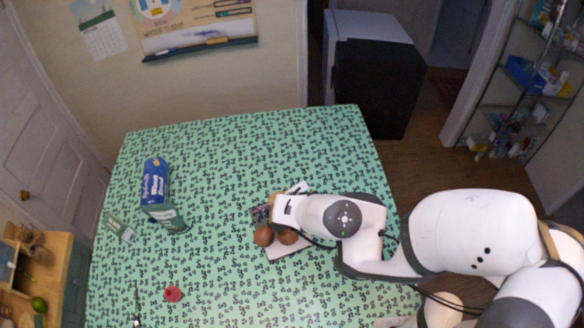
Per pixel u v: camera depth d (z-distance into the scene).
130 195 1.038
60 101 1.207
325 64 2.185
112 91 1.387
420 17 2.392
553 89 1.099
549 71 1.194
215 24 1.151
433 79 2.755
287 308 0.759
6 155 0.757
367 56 1.575
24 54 0.815
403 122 1.967
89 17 0.950
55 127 1.188
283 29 1.232
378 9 2.350
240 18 1.144
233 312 0.752
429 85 2.683
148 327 0.701
